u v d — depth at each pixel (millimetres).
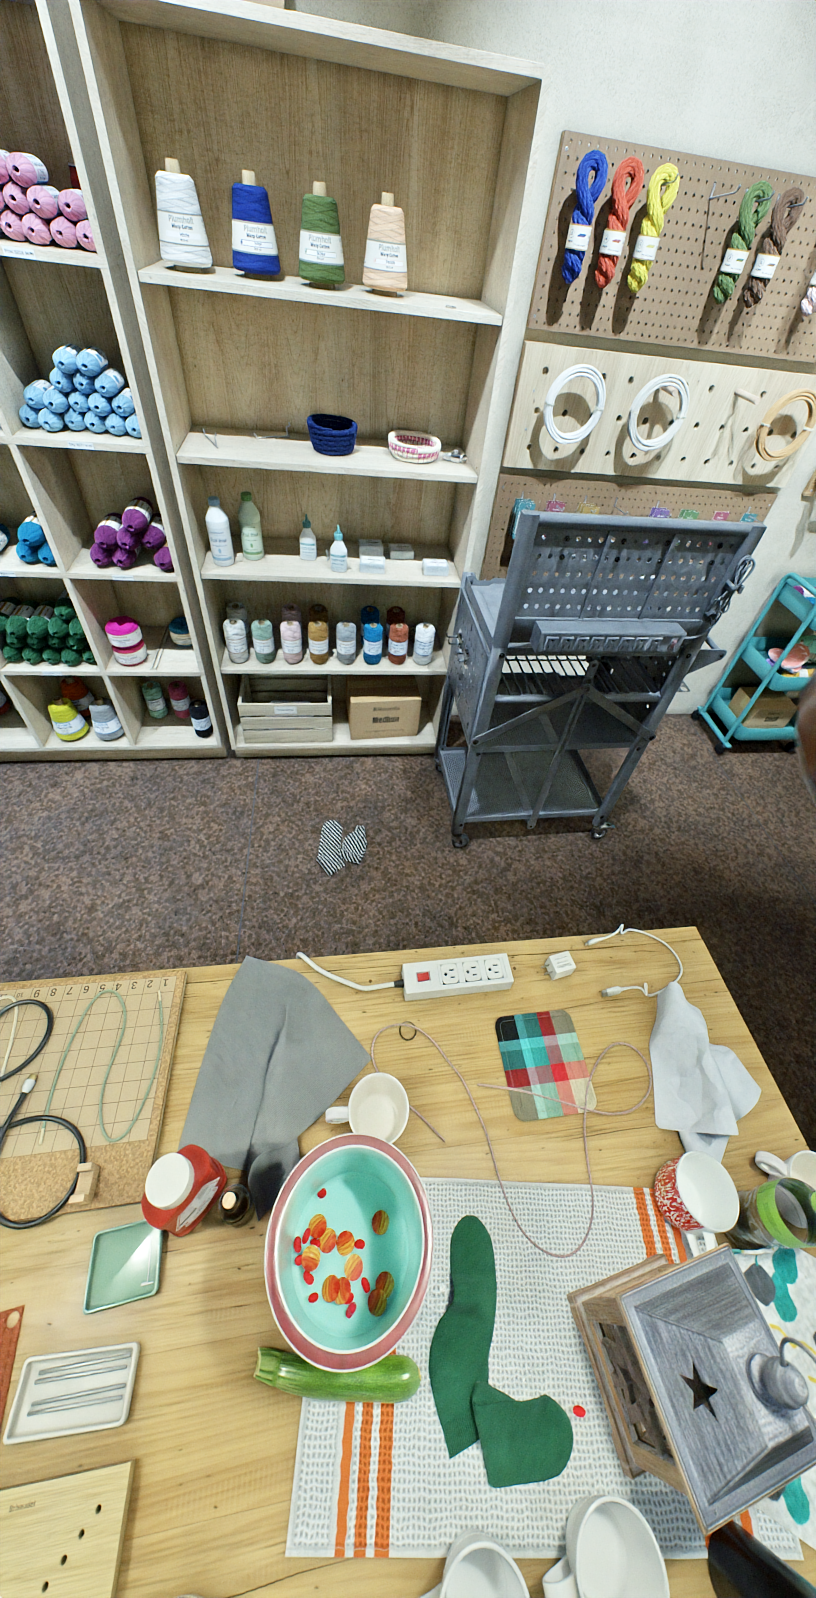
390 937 1784
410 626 2157
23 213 1123
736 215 1423
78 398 1348
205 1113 766
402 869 1972
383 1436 582
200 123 1203
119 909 1751
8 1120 714
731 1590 512
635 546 1269
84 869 1835
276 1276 516
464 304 1380
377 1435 582
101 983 858
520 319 1539
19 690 1896
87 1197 666
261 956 1694
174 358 1436
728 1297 516
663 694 1629
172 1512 537
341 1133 768
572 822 2216
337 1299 634
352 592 2064
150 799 2067
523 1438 587
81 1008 829
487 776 2148
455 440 1733
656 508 1948
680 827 2261
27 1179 686
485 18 1159
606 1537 549
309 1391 579
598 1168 773
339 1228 685
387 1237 684
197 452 1450
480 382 1512
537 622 1358
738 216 1425
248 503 1635
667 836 2219
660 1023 900
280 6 985
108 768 2150
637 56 1224
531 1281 680
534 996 935
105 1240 664
